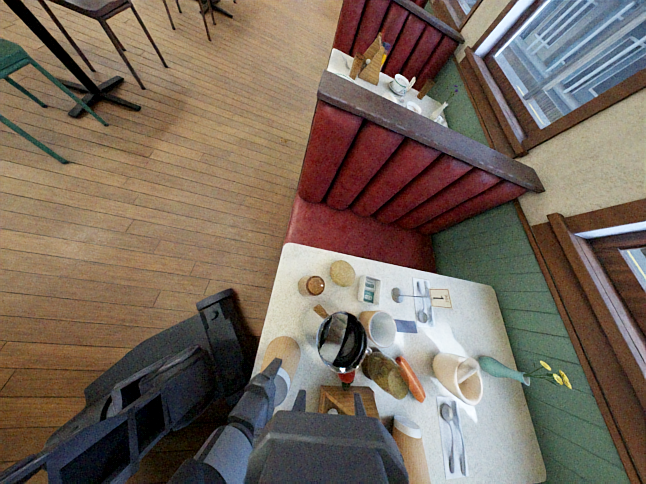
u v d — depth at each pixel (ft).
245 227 4.285
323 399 1.452
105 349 2.828
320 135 2.108
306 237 3.096
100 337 2.861
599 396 1.772
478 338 2.302
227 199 4.411
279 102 6.416
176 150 4.483
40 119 3.789
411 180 2.757
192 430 2.790
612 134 2.093
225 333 2.903
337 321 1.148
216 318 2.889
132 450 1.139
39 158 3.519
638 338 1.742
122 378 2.420
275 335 1.609
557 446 1.953
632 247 1.978
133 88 4.773
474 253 3.280
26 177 3.342
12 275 2.819
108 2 3.736
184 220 3.917
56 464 0.928
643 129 1.904
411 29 4.611
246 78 6.353
